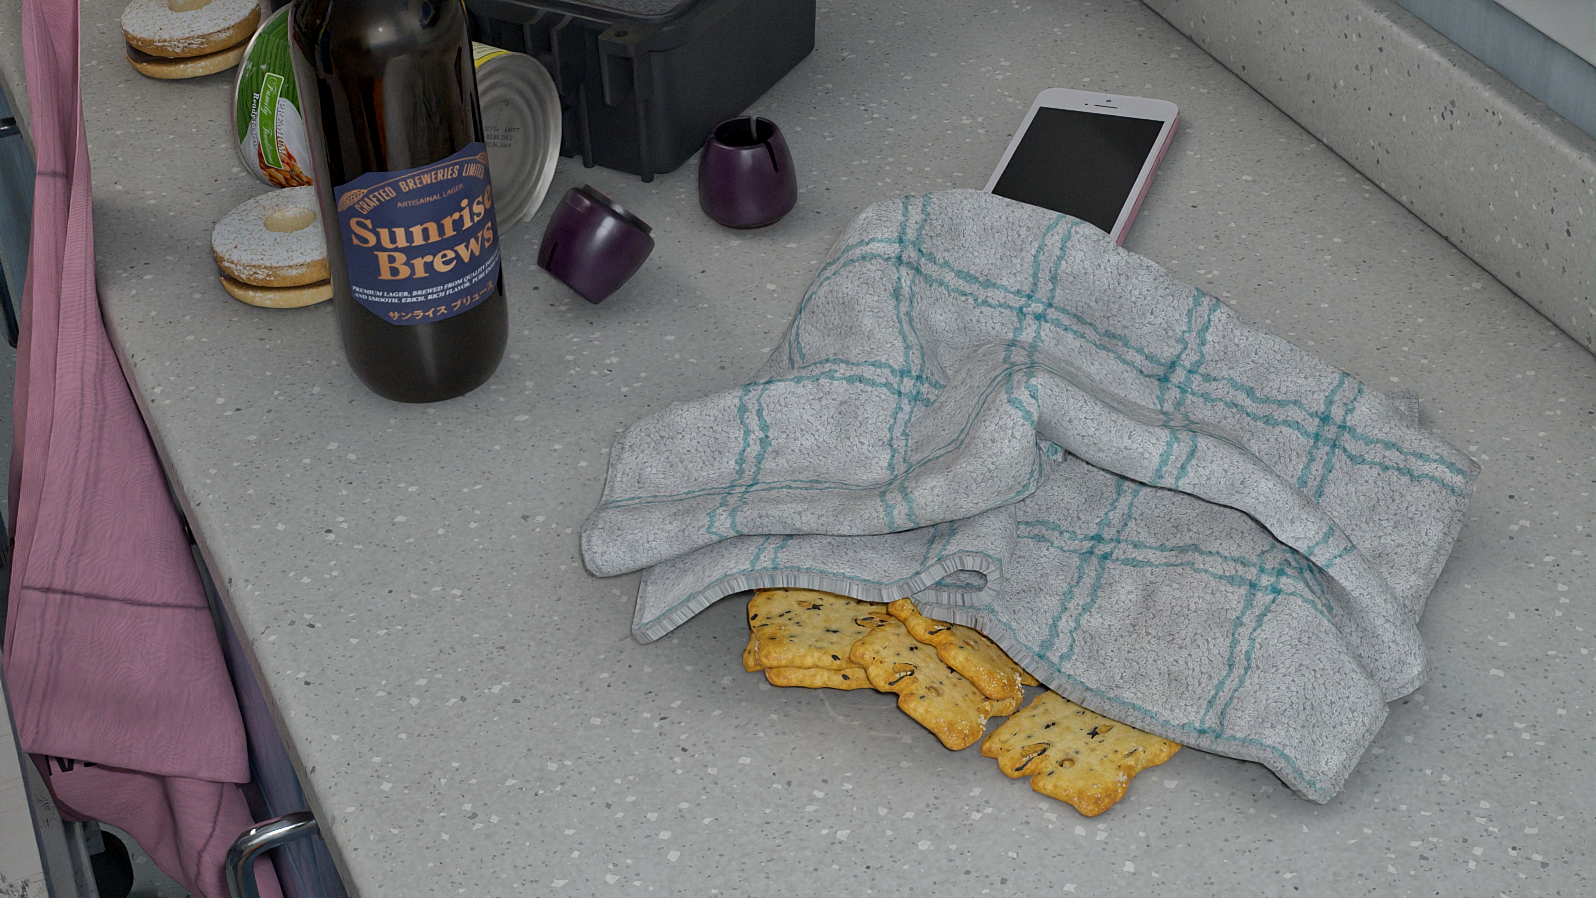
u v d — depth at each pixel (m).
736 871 0.748
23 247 1.665
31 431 1.044
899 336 0.847
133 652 1.083
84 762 1.176
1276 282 0.982
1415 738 0.779
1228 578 0.781
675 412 0.857
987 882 0.740
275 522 0.892
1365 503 0.846
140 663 1.086
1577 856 0.737
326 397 0.951
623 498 0.842
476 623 0.843
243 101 1.029
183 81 1.155
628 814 0.769
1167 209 1.028
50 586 1.060
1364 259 0.992
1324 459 0.852
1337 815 0.755
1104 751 0.772
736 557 0.797
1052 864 0.744
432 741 0.799
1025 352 0.818
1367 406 0.849
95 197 1.077
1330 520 0.780
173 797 1.130
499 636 0.838
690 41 1.025
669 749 0.791
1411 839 0.745
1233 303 0.972
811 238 1.023
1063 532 0.812
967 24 1.162
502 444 0.922
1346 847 0.744
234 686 1.130
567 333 0.977
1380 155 1.022
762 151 1.011
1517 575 0.837
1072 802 0.760
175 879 1.198
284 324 0.992
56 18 1.009
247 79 1.028
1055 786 0.762
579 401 0.941
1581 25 0.892
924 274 0.869
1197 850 0.746
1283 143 1.065
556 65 1.029
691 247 1.022
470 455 0.918
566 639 0.835
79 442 1.038
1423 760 0.771
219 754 1.117
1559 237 0.929
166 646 1.088
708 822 0.765
